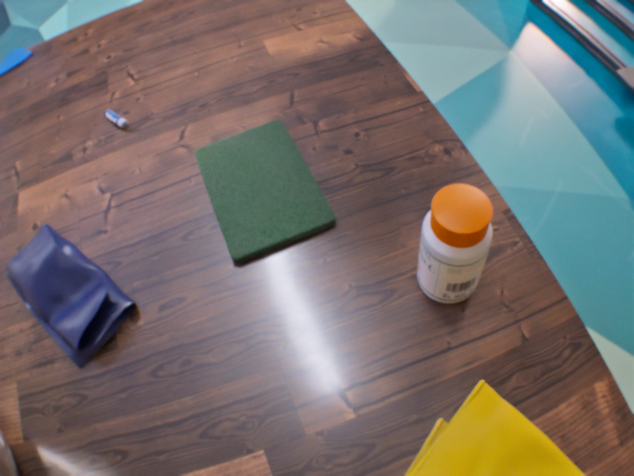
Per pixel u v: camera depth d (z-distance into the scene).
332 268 0.426
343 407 0.358
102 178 0.507
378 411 0.354
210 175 0.482
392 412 0.353
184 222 0.464
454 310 0.396
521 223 0.440
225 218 0.451
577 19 0.640
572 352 0.365
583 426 0.329
